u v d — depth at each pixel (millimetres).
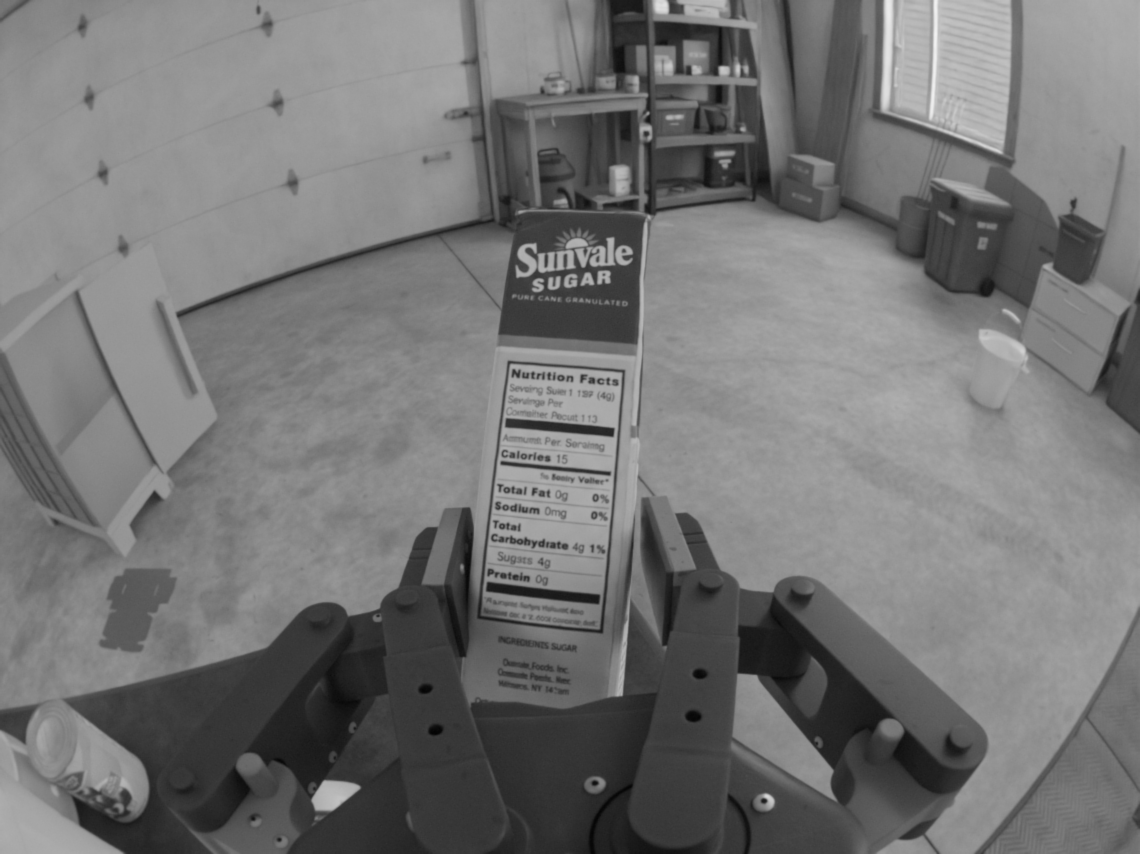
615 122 3427
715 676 81
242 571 1476
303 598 1408
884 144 3297
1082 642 1031
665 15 2812
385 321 2639
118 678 1129
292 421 2050
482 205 3598
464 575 134
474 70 3020
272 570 1483
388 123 3008
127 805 266
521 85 3253
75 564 1449
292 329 2675
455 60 2933
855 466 1700
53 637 1188
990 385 1837
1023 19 1744
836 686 87
